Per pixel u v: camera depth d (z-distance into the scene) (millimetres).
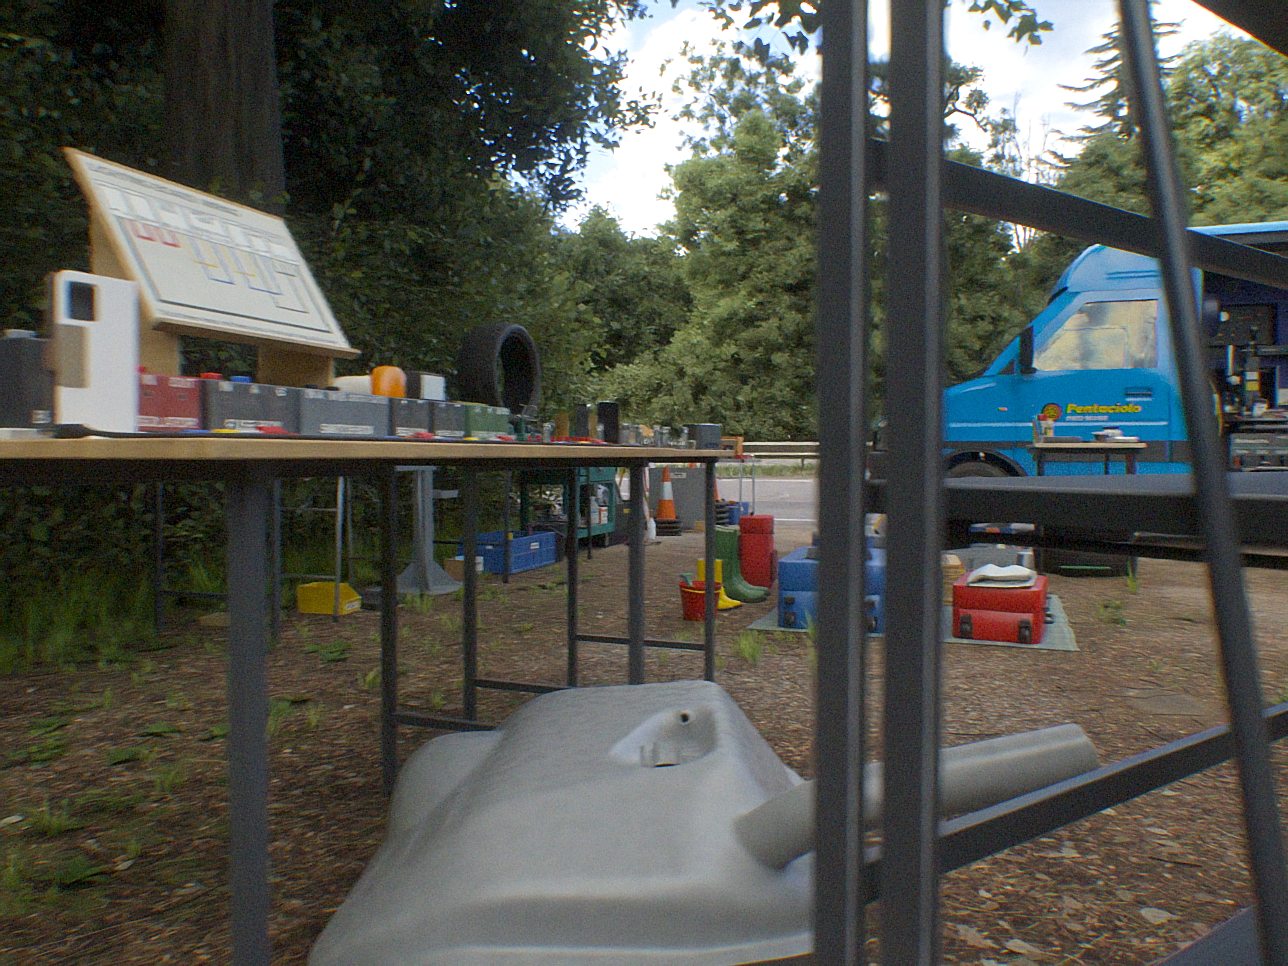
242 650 839
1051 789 499
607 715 1378
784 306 34142
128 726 2500
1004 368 7660
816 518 410
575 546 2902
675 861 1000
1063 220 486
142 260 1328
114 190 1361
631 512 1797
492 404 5447
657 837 1029
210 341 4766
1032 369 7511
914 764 366
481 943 972
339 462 1841
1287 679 3038
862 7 388
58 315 890
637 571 1795
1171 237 282
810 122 43372
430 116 8810
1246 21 616
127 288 953
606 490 7895
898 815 373
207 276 1439
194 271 1418
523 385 6012
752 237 35701
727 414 34255
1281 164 34971
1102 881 1600
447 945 976
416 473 4702
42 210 4837
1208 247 576
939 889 366
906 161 366
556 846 1020
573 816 1058
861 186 389
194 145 4933
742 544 5096
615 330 48711
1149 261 7314
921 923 363
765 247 34961
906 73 366
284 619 4042
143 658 3331
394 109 9483
